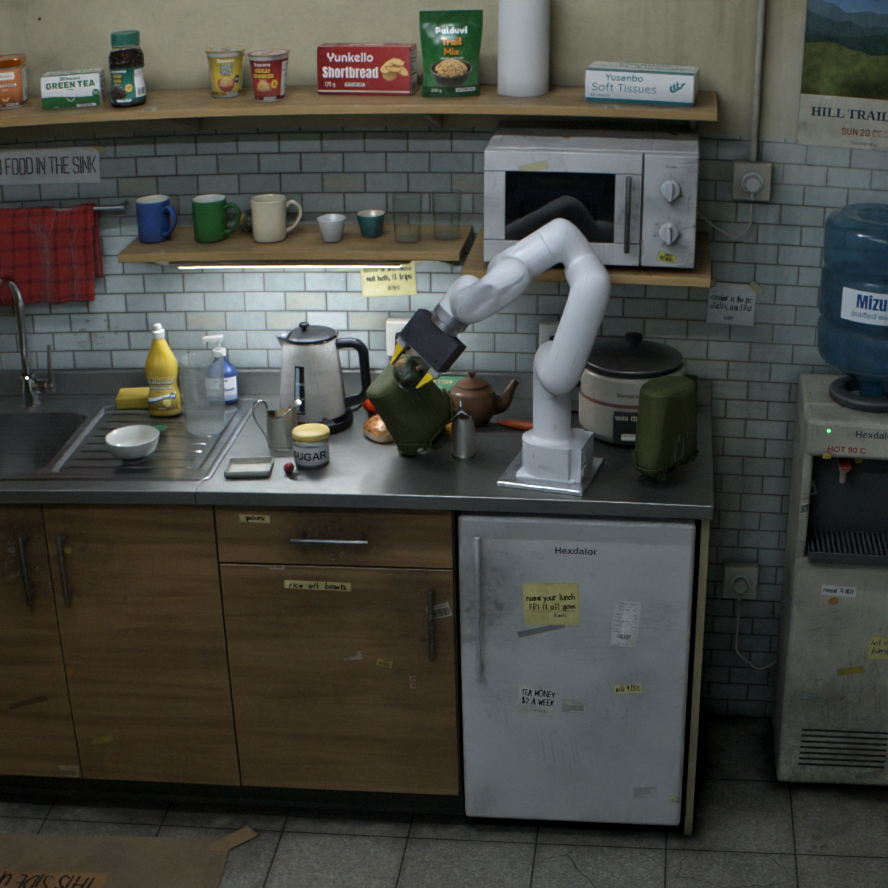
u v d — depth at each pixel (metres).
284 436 3.611
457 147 3.611
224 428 3.745
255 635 3.658
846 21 3.435
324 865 3.788
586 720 3.747
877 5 3.413
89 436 3.704
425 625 3.638
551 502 3.444
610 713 3.736
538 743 3.782
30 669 3.714
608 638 3.635
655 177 3.295
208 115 3.320
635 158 3.274
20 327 3.737
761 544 4.132
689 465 3.617
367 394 3.499
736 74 3.510
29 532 3.526
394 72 3.372
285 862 3.791
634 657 3.659
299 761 3.833
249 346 3.872
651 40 3.473
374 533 3.521
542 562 3.541
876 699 3.980
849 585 3.820
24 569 3.527
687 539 3.505
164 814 3.928
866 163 3.612
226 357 3.887
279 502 3.452
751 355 3.870
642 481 3.503
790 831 3.969
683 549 3.518
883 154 3.599
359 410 3.840
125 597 3.611
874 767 4.081
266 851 3.823
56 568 3.573
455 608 3.637
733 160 3.618
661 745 3.778
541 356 3.355
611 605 3.592
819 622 3.873
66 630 3.657
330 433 3.703
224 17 3.442
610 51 3.488
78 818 3.898
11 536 3.531
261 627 3.647
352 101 3.347
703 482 3.542
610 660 3.664
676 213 3.335
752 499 4.068
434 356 3.320
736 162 3.594
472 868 3.802
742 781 4.140
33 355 3.880
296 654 3.682
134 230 3.713
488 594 3.584
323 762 3.833
